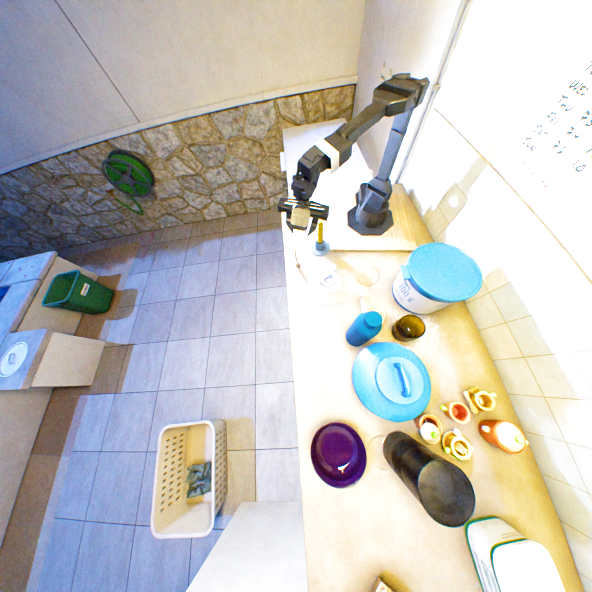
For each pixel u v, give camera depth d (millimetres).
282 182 1917
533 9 311
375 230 765
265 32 1028
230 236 2136
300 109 1371
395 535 413
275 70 1187
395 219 788
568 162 319
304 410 550
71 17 877
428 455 340
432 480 390
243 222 2206
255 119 1415
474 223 542
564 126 313
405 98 377
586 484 331
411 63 693
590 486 324
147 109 1305
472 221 548
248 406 1378
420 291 500
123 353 1692
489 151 469
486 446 458
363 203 715
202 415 1391
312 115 1417
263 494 1151
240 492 1169
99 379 1614
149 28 963
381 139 1045
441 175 641
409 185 839
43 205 1862
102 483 1274
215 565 722
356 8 959
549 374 393
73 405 1544
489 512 405
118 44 1000
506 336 487
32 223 2054
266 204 2161
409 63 704
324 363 598
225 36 1028
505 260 466
